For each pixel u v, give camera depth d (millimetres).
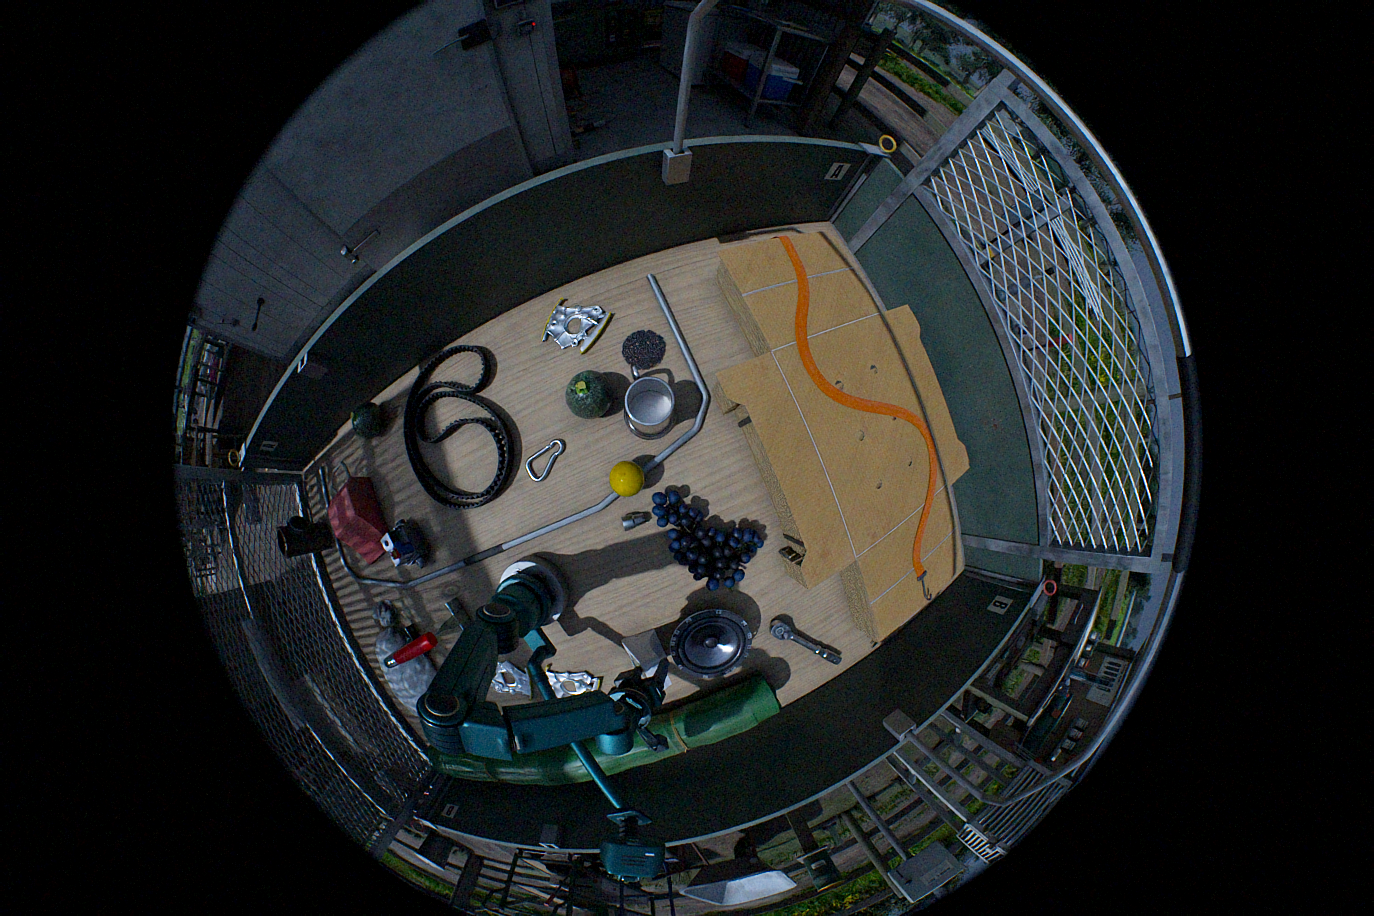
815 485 559
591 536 615
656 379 532
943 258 478
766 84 1037
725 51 970
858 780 1140
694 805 380
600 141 1276
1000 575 556
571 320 644
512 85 576
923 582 567
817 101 1088
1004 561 546
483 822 272
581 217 470
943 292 528
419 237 1055
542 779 435
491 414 582
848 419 577
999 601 492
